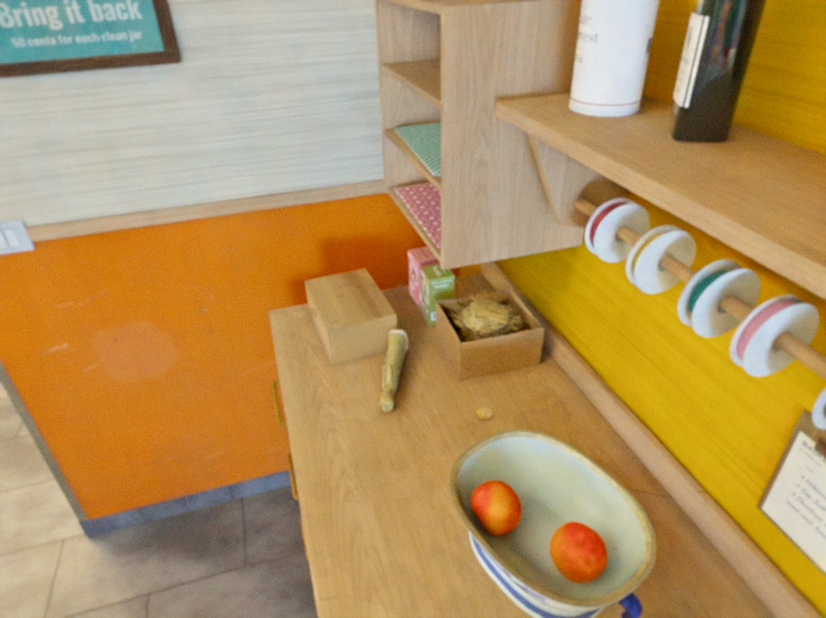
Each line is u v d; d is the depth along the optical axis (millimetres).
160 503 1933
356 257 1673
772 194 501
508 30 826
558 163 844
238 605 1698
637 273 719
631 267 734
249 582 1759
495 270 1475
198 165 1402
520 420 1087
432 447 1034
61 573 1802
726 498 832
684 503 898
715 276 634
